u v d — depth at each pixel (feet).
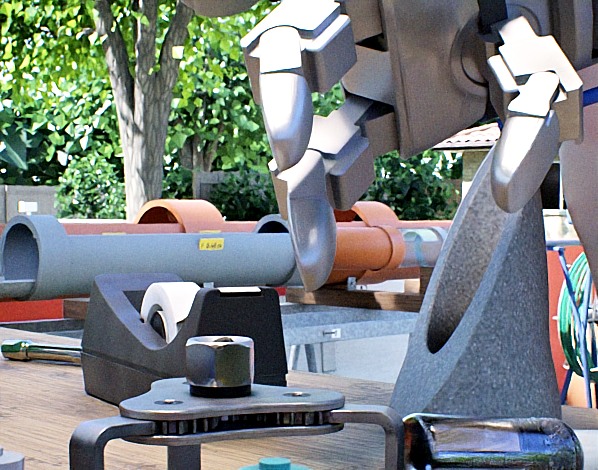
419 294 11.165
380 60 1.522
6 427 1.801
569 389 15.526
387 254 10.458
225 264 9.245
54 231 8.198
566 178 2.172
